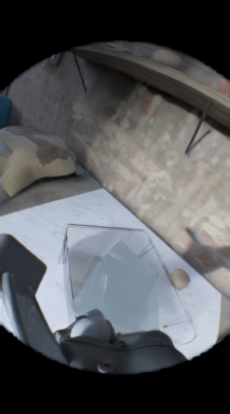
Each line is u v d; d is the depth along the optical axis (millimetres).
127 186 717
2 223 359
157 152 600
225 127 448
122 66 465
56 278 331
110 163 731
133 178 689
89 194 650
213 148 488
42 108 899
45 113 895
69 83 734
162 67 331
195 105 443
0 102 894
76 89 719
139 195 698
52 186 572
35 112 950
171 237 668
